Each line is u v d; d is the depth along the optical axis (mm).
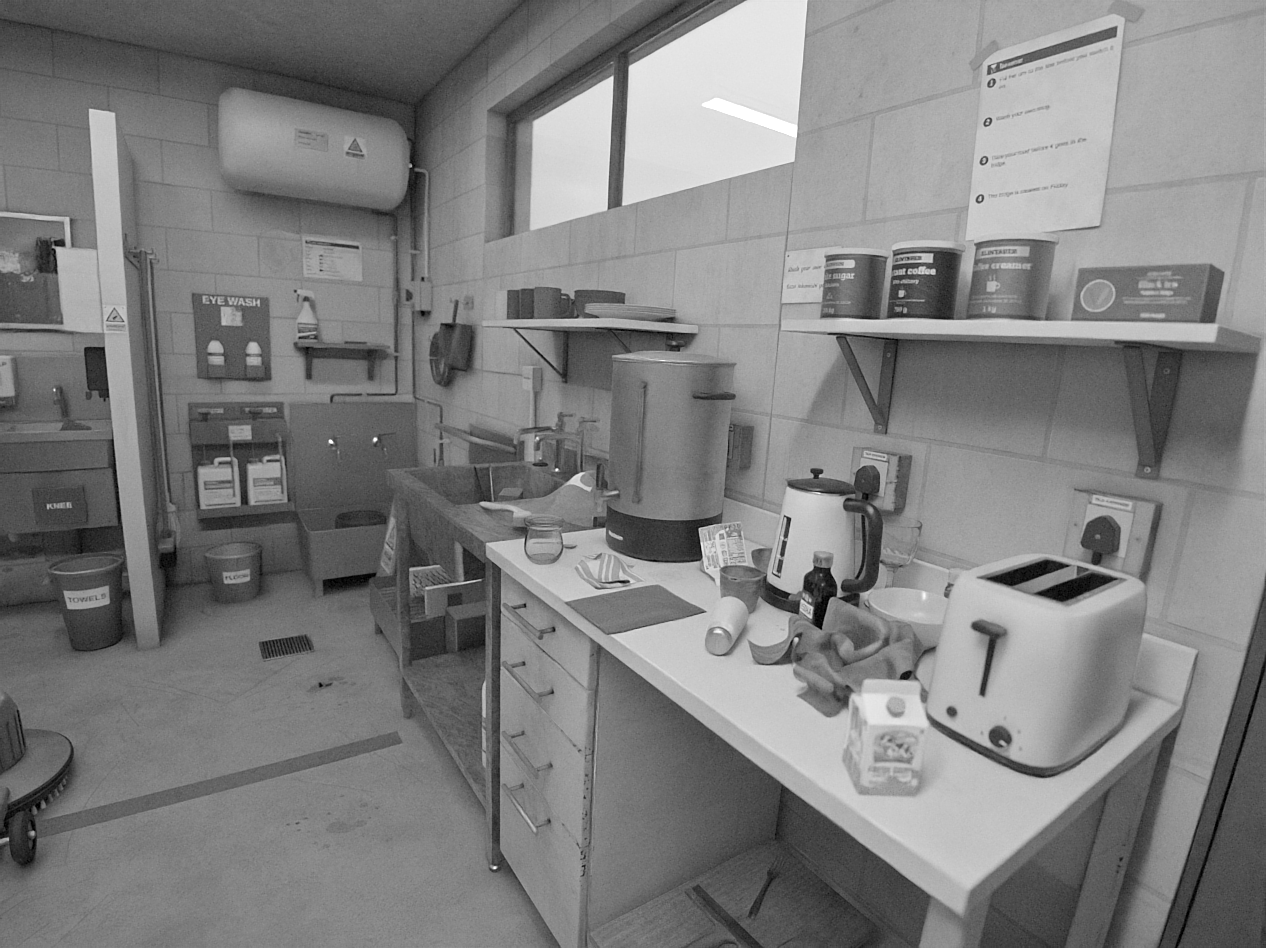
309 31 2652
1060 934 1018
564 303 2091
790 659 949
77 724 2096
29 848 1491
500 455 2735
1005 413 1050
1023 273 871
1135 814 872
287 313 3370
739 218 1523
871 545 1059
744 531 1556
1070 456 972
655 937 1227
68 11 2464
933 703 779
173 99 2912
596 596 1140
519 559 1322
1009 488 1053
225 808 1782
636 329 1620
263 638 2811
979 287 912
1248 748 808
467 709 2019
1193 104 808
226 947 1363
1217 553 827
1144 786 866
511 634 1414
